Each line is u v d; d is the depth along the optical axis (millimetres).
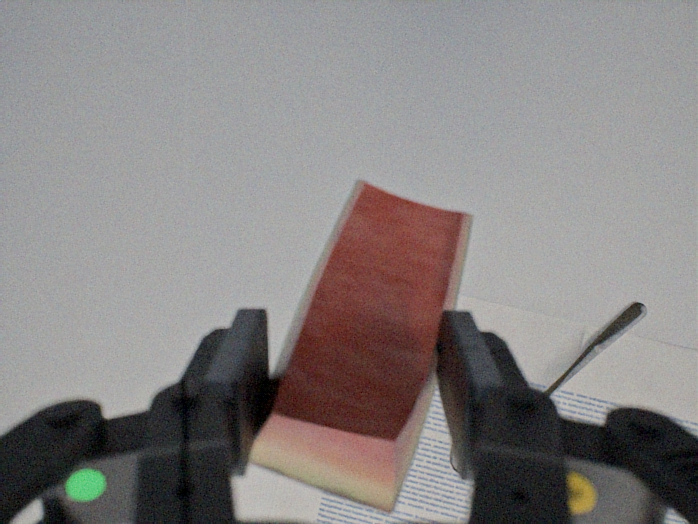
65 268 480
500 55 467
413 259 152
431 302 148
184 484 75
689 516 81
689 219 451
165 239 476
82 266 479
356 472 128
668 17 461
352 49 475
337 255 152
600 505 97
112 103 485
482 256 459
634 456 90
